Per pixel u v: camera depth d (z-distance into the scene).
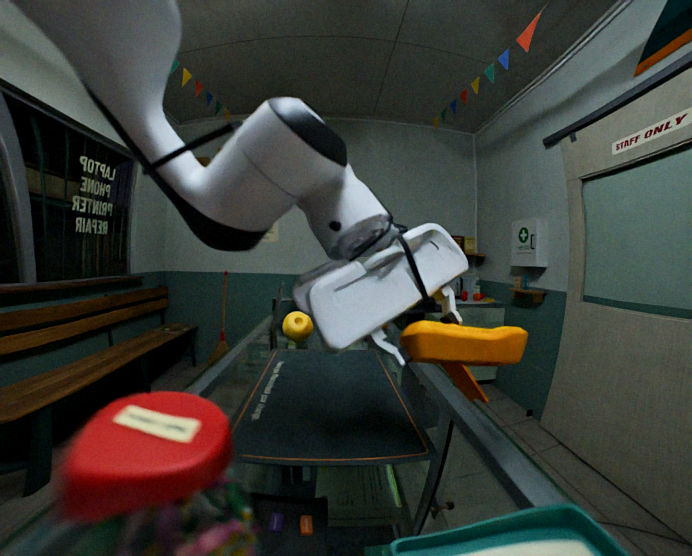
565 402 1.254
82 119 1.167
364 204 0.278
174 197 0.232
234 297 2.579
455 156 2.611
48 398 0.819
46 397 0.825
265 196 0.235
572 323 1.327
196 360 2.597
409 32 1.279
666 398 0.751
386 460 0.264
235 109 2.321
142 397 0.132
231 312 2.587
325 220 0.283
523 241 1.783
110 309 1.665
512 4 0.949
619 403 0.872
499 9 0.972
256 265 2.571
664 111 0.787
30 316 0.941
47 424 0.821
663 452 0.769
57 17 0.129
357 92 2.104
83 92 1.162
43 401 0.802
